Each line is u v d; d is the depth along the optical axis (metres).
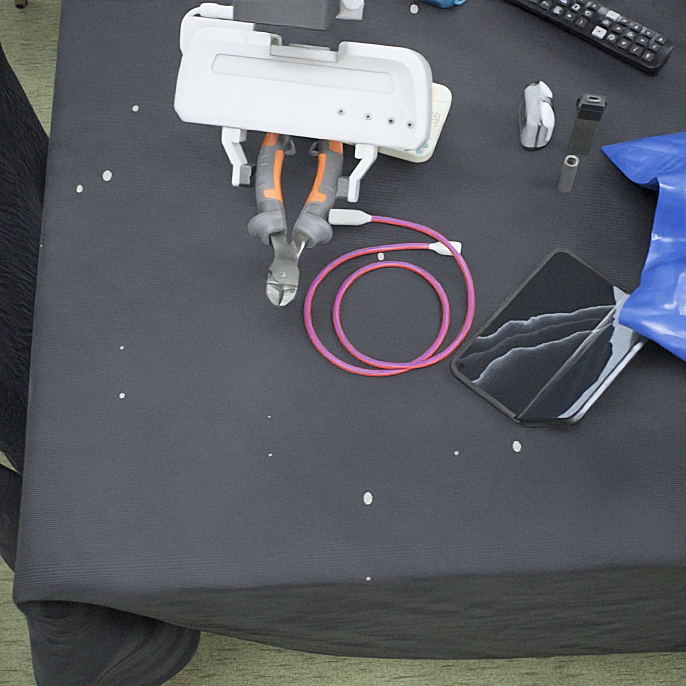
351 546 0.815
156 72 1.023
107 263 0.931
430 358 0.879
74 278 0.923
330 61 0.819
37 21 2.027
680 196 0.841
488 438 0.855
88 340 0.898
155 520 0.828
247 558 0.812
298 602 0.857
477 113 0.994
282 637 1.016
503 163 0.969
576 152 0.969
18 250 1.122
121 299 0.916
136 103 1.007
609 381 0.799
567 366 0.872
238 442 0.858
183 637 1.161
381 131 0.828
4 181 1.116
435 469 0.844
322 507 0.831
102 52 1.032
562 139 0.979
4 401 1.055
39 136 1.220
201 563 0.811
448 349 0.884
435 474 0.842
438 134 0.977
